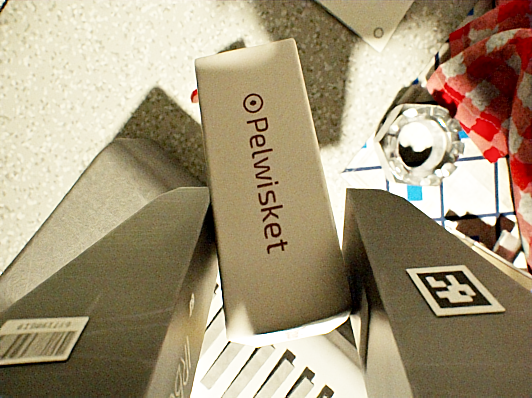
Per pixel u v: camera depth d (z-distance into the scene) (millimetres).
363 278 90
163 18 279
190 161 288
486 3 267
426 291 76
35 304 75
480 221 281
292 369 217
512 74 248
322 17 274
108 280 80
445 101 264
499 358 63
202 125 115
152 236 94
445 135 255
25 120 290
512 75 249
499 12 249
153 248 89
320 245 101
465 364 62
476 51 243
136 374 61
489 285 78
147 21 280
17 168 294
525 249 263
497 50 233
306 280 99
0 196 296
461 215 281
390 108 278
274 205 105
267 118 114
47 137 291
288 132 112
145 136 287
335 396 223
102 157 216
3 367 63
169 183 227
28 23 284
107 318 71
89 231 215
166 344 68
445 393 58
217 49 279
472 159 277
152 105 285
